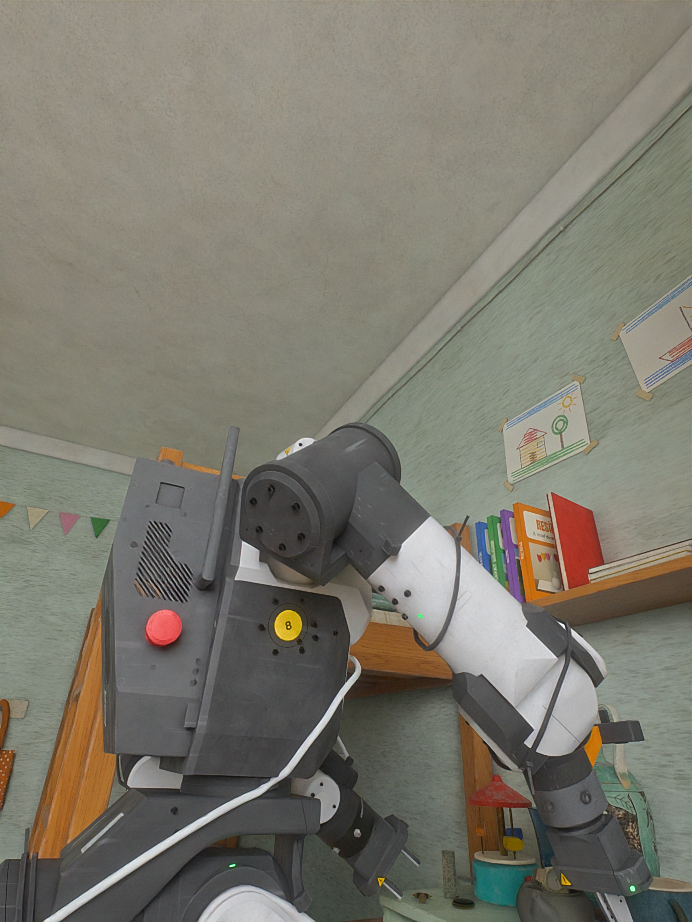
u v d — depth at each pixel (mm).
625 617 1116
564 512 1174
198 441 3055
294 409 2741
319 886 1894
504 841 974
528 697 467
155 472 576
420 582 459
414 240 1823
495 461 1627
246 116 1484
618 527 1186
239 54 1353
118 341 2323
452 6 1253
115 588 507
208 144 1556
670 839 933
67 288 2063
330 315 2147
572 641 456
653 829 881
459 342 1994
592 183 1539
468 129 1497
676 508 1077
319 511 434
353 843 843
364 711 1925
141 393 2658
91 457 3174
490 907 905
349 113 1469
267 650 528
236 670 511
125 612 502
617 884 613
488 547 1307
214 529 536
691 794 922
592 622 1172
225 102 1454
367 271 1946
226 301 2097
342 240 1832
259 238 1835
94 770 942
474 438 1754
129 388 2624
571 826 650
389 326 2191
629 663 1082
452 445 1859
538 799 669
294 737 517
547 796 657
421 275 1955
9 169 1642
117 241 1864
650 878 613
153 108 1473
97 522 3049
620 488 1207
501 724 441
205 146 1561
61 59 1375
